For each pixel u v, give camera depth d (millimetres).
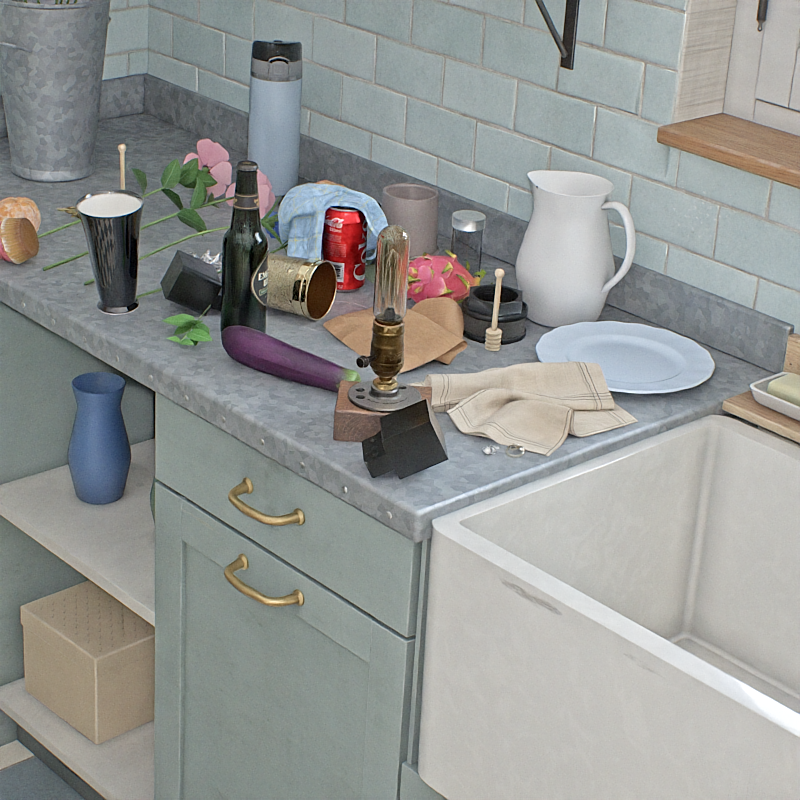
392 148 2892
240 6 3093
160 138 3205
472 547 1969
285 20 3014
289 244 2597
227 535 2349
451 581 2003
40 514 2821
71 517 2818
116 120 3290
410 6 2785
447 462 2117
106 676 2873
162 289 2483
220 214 2859
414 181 2841
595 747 1894
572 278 2459
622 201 2560
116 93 3283
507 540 2094
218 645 2443
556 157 2633
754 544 2292
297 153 2892
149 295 2535
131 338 2394
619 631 1830
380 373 2143
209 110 3192
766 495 2259
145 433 3068
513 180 2710
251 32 3088
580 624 1865
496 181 2737
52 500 2864
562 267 2456
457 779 2082
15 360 2840
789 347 2375
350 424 2142
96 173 3009
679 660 1787
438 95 2786
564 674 1902
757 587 2304
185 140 3203
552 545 2155
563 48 2549
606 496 2194
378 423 2139
